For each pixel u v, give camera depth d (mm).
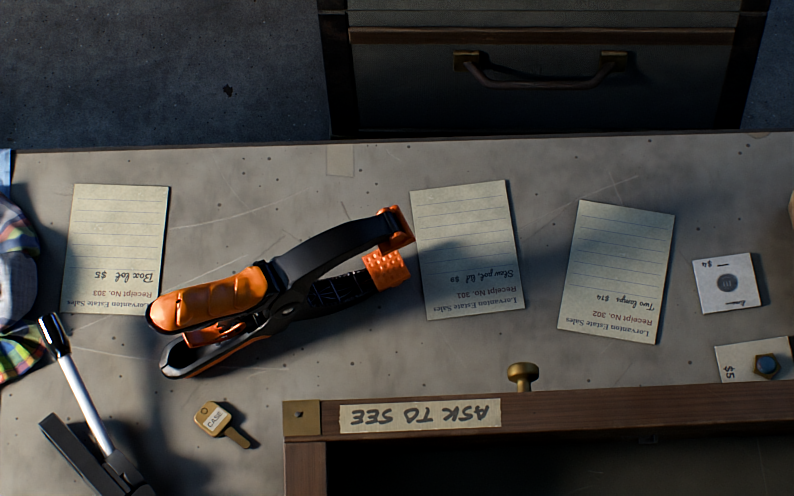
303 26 2889
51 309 1930
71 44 2889
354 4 2469
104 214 1964
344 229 1822
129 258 1946
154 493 1819
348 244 1817
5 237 1944
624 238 1940
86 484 1863
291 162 1982
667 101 2667
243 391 1893
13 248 1924
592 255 1934
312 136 2822
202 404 1890
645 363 1893
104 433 1848
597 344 1901
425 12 2482
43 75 2871
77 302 1930
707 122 2716
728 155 1972
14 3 2917
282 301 1835
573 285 1923
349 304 1914
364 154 1983
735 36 2513
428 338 1908
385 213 1836
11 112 2850
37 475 1867
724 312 1910
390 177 1973
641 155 1975
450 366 1897
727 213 1949
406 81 2633
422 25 2509
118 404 1892
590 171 1970
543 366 1895
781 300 1913
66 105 2852
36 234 1954
